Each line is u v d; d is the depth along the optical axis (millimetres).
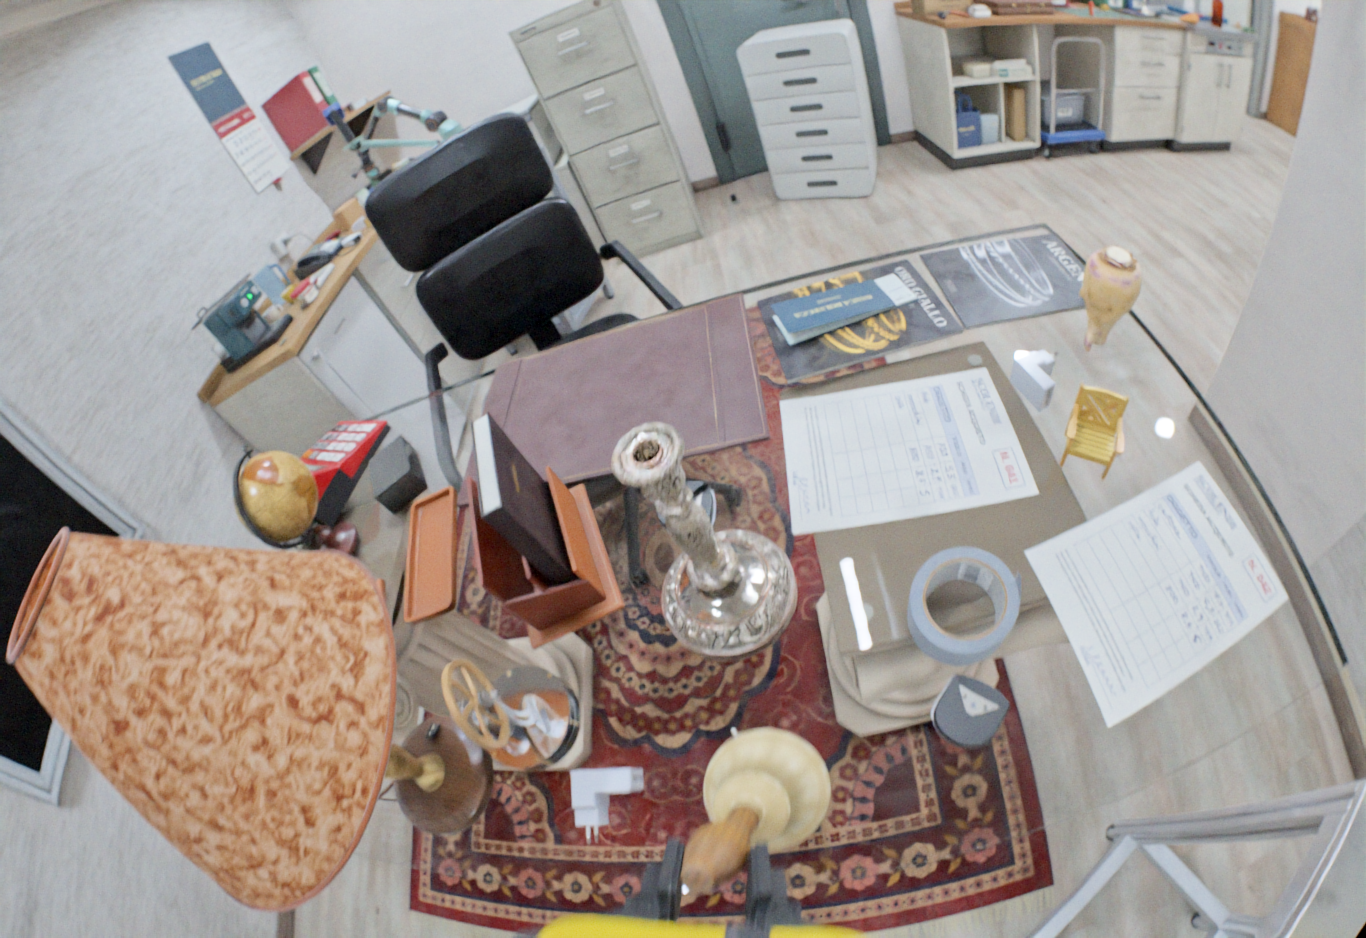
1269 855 457
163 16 1024
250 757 235
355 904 1074
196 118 1324
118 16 816
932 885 802
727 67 2421
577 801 450
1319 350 591
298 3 1765
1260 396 831
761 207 2655
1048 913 661
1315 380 622
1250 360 845
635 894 150
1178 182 1811
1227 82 1474
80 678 171
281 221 1852
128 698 190
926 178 2398
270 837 228
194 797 204
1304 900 139
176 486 1249
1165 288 1477
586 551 651
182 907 727
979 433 600
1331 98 331
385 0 1900
